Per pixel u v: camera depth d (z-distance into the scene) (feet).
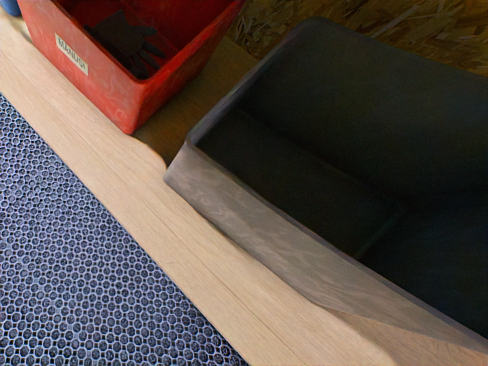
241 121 1.758
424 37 1.709
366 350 1.400
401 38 1.753
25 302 2.064
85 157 1.675
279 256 1.279
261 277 1.476
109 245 2.173
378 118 1.372
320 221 1.567
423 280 1.240
